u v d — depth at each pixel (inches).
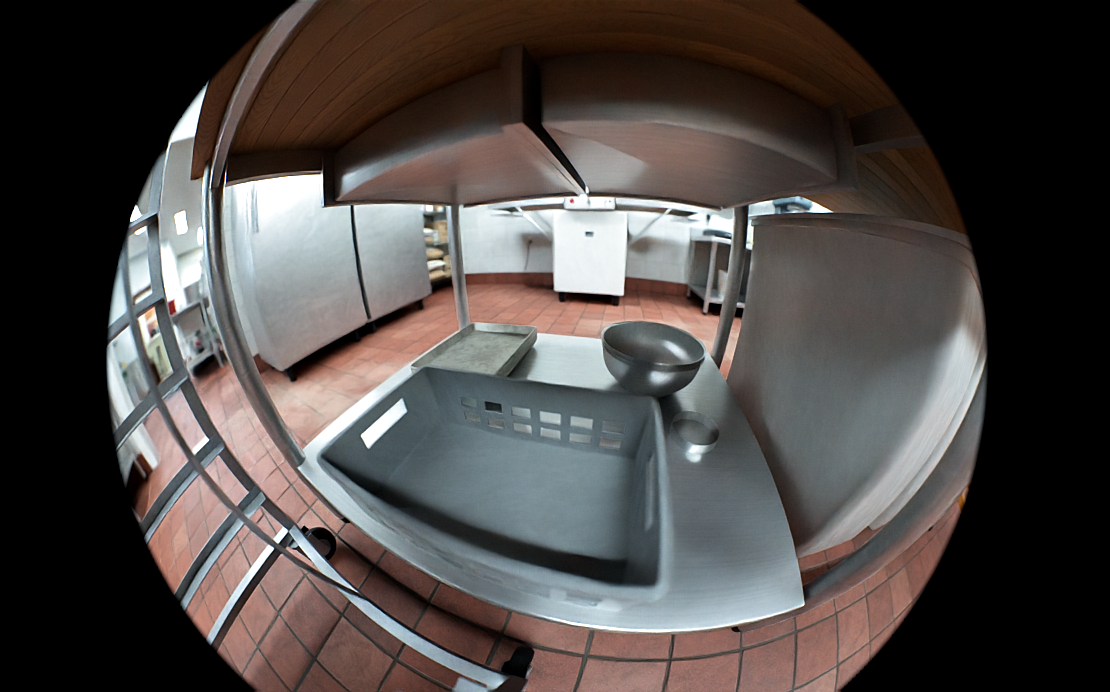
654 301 88.87
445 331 62.93
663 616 6.27
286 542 8.81
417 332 63.43
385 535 9.72
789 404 14.88
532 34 4.38
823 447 9.65
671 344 23.98
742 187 12.27
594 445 15.32
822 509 7.78
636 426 13.74
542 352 29.59
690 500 11.75
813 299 11.86
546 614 7.07
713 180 12.97
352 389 38.22
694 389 21.84
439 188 18.51
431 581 13.60
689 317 72.05
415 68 5.36
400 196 18.04
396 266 65.24
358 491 7.21
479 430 17.68
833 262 8.84
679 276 95.36
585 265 76.23
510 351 26.69
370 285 57.23
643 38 3.90
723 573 7.32
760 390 20.16
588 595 4.98
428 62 5.20
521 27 3.83
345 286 49.14
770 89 3.32
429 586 13.16
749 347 23.21
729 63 3.50
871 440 5.25
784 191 9.43
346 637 6.46
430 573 8.41
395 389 13.79
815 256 10.78
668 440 16.36
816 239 10.18
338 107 5.74
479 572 8.22
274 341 31.87
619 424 18.28
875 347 5.68
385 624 6.64
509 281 118.83
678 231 86.58
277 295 30.94
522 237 106.71
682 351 22.81
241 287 30.44
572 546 10.06
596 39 4.58
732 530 9.32
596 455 15.48
